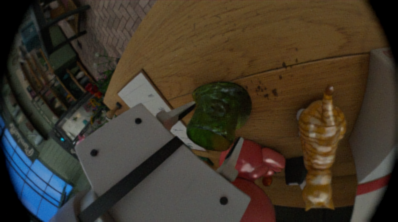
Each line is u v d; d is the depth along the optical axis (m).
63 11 0.698
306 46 0.075
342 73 0.067
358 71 0.052
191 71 0.159
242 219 0.105
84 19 1.058
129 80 0.234
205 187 0.070
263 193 0.140
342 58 0.059
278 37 0.084
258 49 0.101
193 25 0.108
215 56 0.128
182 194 0.064
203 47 0.125
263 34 0.088
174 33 0.123
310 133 0.088
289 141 0.178
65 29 1.374
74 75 2.190
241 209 0.063
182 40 0.127
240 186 0.154
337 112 0.070
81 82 2.223
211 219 0.057
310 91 0.103
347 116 0.088
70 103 2.109
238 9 0.081
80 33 1.174
